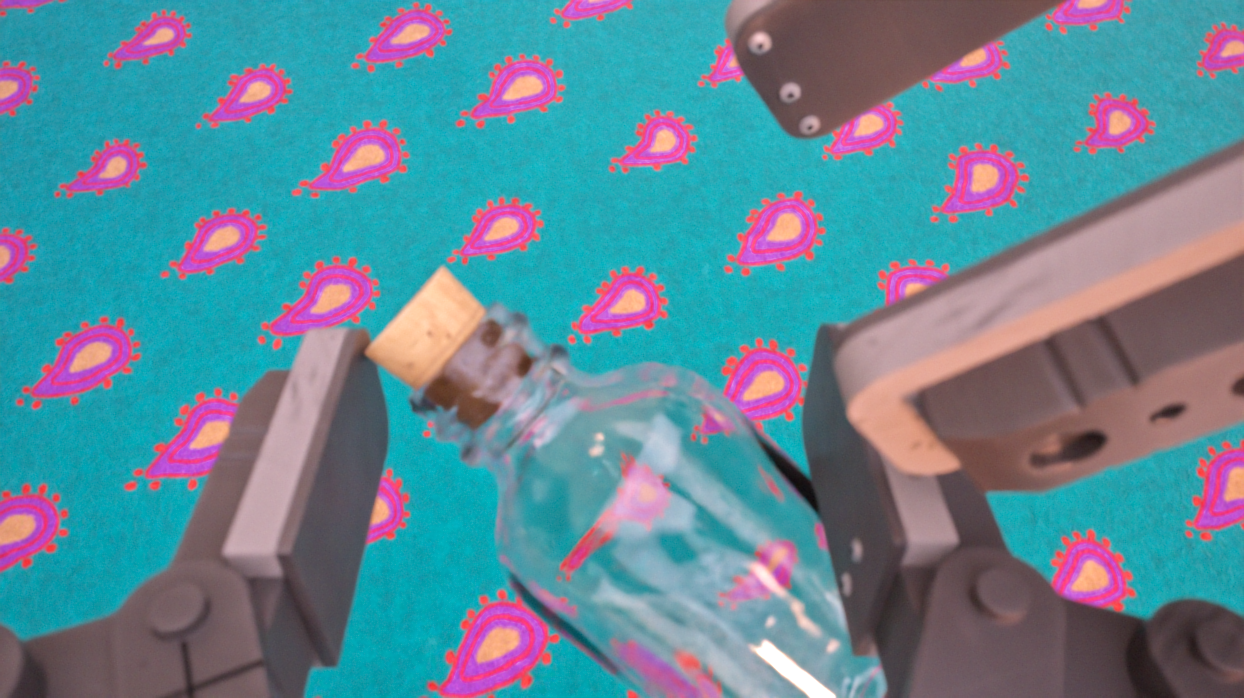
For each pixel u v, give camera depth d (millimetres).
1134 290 68
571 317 313
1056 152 345
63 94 352
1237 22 374
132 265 320
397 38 365
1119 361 67
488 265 321
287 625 89
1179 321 66
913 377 74
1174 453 294
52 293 315
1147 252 65
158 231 326
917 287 319
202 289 316
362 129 346
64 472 288
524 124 347
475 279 319
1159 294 67
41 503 284
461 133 345
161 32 366
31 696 76
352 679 263
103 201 331
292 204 331
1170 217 65
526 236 326
